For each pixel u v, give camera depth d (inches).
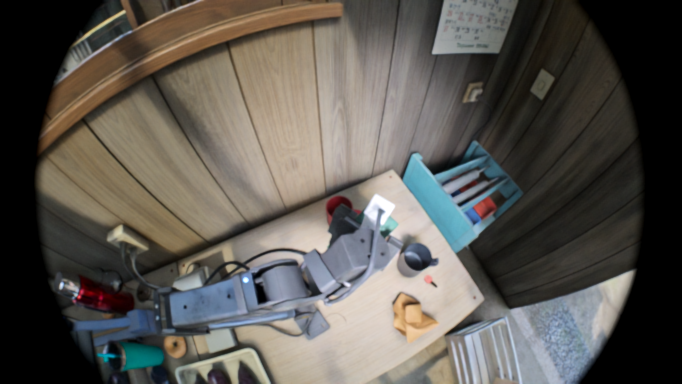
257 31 10.94
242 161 19.67
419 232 28.25
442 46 18.63
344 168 28.57
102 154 10.72
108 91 7.97
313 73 16.13
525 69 26.10
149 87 10.21
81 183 10.60
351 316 22.60
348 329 21.76
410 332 19.89
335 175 28.82
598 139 18.29
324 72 16.46
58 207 9.84
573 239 26.64
